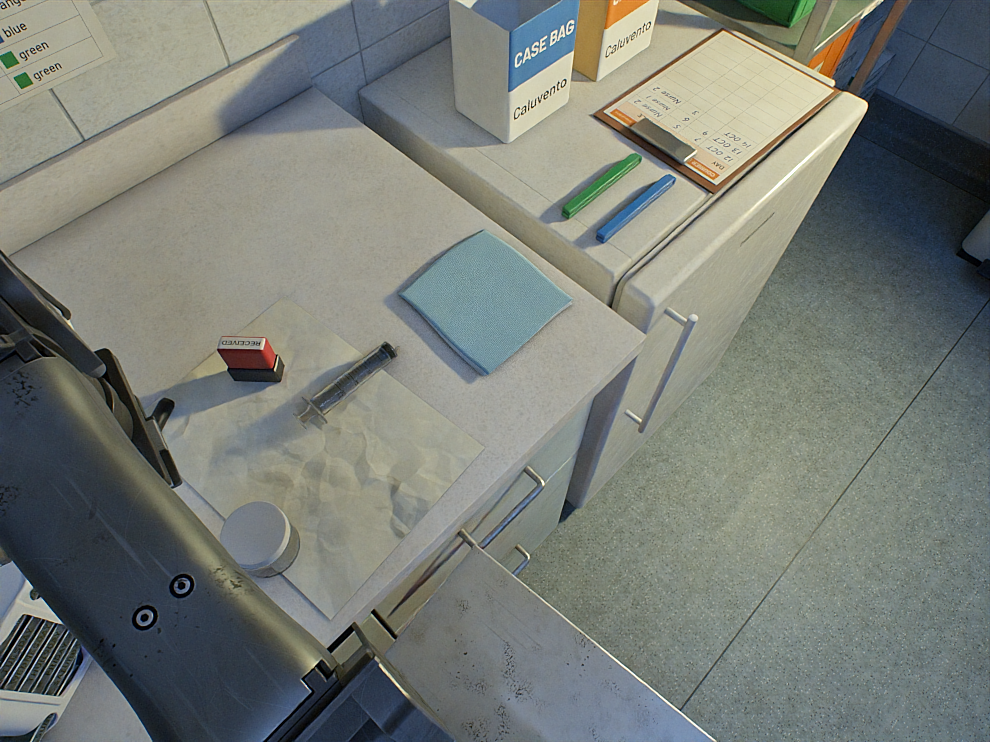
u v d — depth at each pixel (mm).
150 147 809
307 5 861
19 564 232
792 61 1044
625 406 1088
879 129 2225
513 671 630
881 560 1486
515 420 663
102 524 236
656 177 911
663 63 1040
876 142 2193
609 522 1527
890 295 1868
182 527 245
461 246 772
